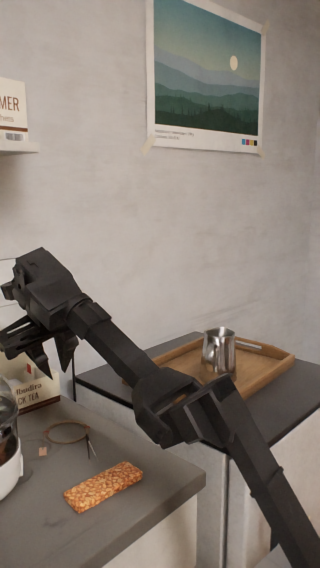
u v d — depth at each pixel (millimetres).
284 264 1901
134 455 777
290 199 1859
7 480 646
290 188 1846
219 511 827
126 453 783
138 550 644
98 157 1116
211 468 824
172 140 1292
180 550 723
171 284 1387
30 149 793
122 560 621
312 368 1126
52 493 682
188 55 1293
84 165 1089
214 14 1346
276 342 1948
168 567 705
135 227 1241
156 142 1249
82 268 1129
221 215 1525
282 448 852
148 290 1315
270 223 1769
